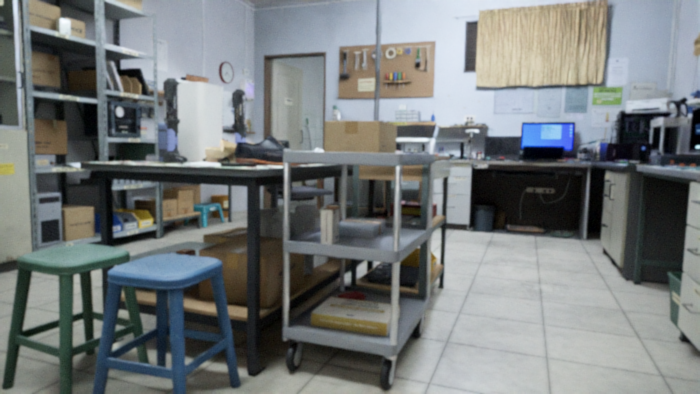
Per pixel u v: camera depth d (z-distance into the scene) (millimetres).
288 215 1694
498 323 2296
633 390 1667
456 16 5318
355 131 1623
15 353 1586
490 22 5190
